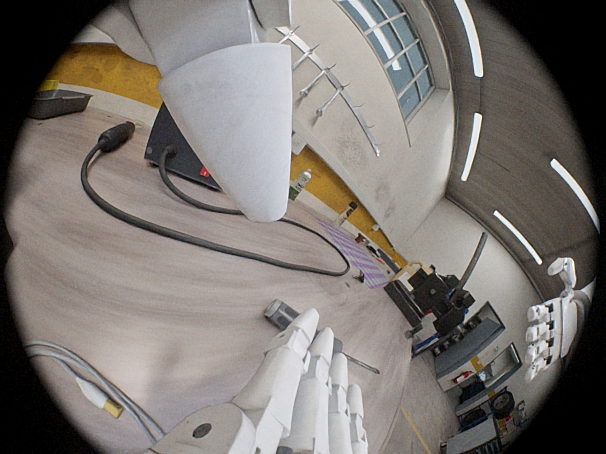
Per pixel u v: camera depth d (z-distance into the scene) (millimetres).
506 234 898
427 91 665
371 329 226
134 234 82
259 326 117
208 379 52
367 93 496
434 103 667
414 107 811
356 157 794
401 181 1182
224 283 131
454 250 2034
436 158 1189
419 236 2785
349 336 178
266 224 306
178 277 97
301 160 682
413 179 1260
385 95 518
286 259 249
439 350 2060
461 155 1190
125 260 62
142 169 136
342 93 473
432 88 611
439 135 914
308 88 401
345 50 293
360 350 162
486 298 1126
